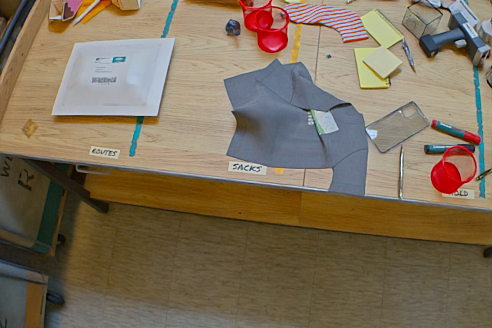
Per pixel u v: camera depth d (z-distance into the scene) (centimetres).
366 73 106.9
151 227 182.0
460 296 174.1
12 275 128.6
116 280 174.3
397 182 99.0
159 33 111.6
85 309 169.7
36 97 105.6
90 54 103.2
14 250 176.5
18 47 104.5
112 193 163.4
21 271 138.6
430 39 107.5
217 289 174.5
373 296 174.4
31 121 103.2
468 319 170.9
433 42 107.1
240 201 163.2
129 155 100.3
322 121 102.6
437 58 110.2
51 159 100.6
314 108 103.0
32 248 145.9
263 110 96.9
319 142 101.5
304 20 112.0
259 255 179.2
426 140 102.5
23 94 106.1
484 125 104.2
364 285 175.8
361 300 173.9
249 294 174.2
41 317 150.0
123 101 100.5
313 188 98.6
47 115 103.8
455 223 161.5
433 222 161.6
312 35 111.4
